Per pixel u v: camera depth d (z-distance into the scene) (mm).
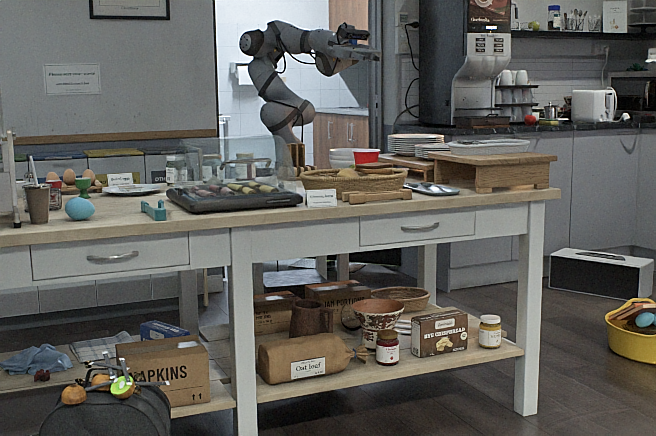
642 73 4690
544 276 4471
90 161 3610
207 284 3923
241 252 2122
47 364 2469
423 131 4247
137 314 3848
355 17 6632
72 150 3857
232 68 6806
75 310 3724
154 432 1787
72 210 1995
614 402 2708
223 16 6781
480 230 2437
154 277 3813
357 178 2294
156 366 2108
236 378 2174
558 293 4124
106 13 3813
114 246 1993
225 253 2117
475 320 2894
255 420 2215
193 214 2089
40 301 3614
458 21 4081
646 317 3161
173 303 3912
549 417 2599
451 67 4180
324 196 2190
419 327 2492
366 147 6235
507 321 3657
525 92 4447
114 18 3822
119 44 3870
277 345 2311
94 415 1775
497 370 3037
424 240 2362
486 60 4069
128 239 2005
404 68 4509
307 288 2949
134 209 2189
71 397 1753
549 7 4665
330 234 2233
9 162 2021
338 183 2293
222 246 2111
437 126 4314
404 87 4527
